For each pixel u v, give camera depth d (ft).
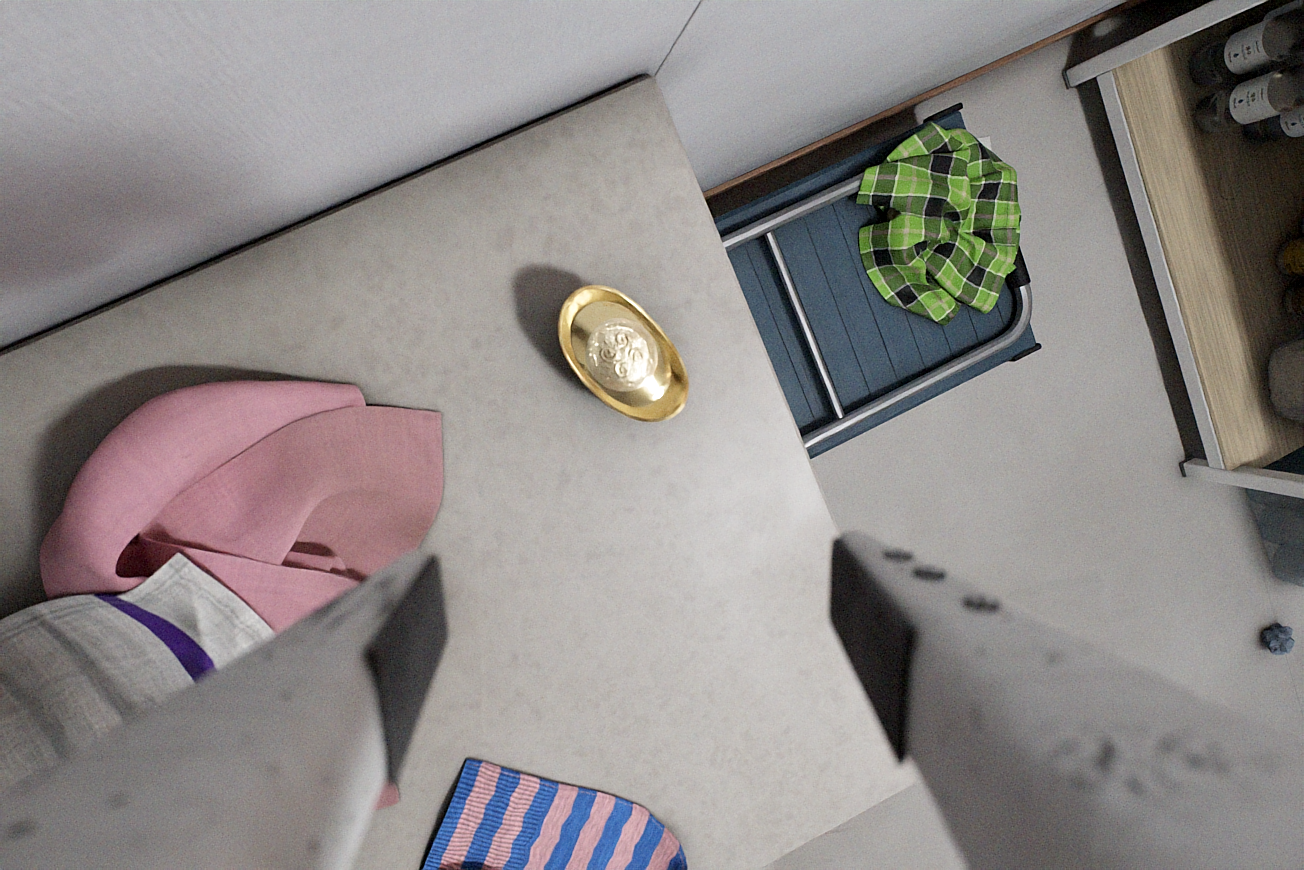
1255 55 3.681
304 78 0.581
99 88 0.468
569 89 0.933
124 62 0.453
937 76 3.266
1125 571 4.769
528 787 1.094
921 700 0.255
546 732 1.096
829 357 3.755
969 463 4.472
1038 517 4.604
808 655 1.154
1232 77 4.071
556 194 0.998
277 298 0.955
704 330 1.057
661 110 1.007
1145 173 4.060
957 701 0.229
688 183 1.026
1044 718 0.200
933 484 4.449
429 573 0.335
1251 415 4.385
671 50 0.964
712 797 1.158
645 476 1.071
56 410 0.928
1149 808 0.165
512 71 0.776
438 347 0.997
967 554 4.552
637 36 0.848
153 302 0.931
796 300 3.575
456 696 1.065
